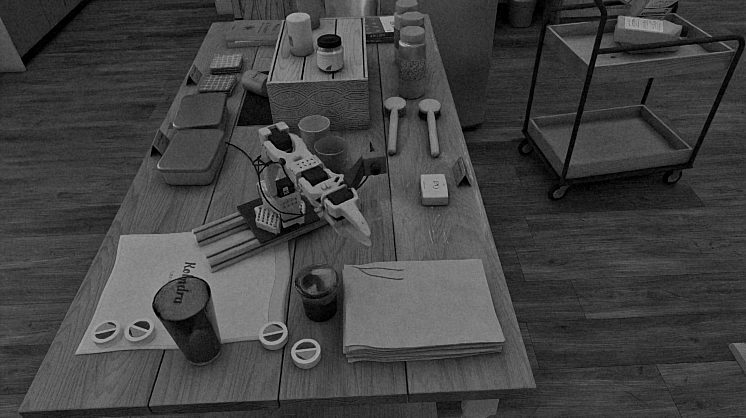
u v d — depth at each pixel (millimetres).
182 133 1363
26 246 2274
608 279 2046
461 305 944
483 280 986
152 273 1076
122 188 2560
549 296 1991
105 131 2953
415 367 898
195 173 1260
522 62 3447
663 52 2165
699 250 2148
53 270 2163
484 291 966
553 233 2245
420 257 1090
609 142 2483
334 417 1445
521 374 882
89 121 3039
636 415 1633
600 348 1816
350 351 894
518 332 945
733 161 2588
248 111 1548
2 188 2587
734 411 1634
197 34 3935
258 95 1618
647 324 1884
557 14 3748
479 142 2771
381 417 1441
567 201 2398
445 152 1367
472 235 1134
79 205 2472
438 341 888
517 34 3778
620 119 2629
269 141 922
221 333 959
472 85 2665
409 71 1517
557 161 2328
